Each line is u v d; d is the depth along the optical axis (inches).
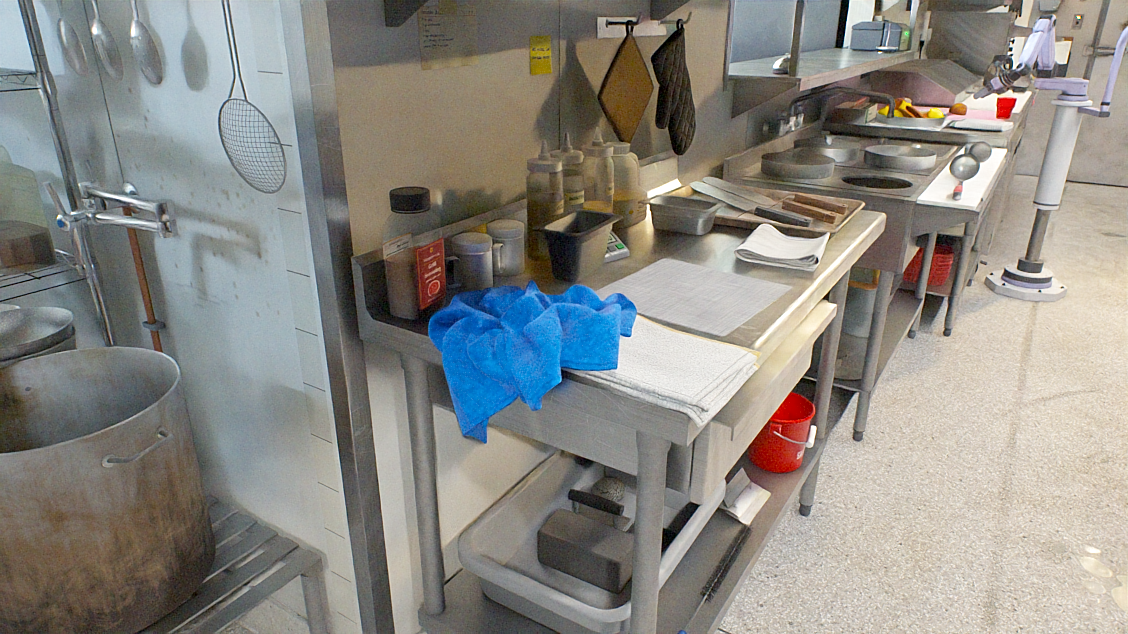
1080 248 183.27
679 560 58.01
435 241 47.40
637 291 52.55
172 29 48.20
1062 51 246.07
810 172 95.68
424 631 63.16
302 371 52.52
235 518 59.83
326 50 43.06
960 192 84.58
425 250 46.56
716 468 42.98
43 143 63.15
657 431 37.96
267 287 51.57
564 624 54.87
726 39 91.78
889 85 156.60
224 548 68.98
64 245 67.22
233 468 62.93
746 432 46.85
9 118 65.19
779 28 163.81
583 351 40.30
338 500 55.35
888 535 82.99
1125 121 240.30
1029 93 178.61
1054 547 81.23
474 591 60.22
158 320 61.74
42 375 52.93
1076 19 241.71
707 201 67.04
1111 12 233.73
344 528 56.15
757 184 95.79
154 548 48.01
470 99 54.51
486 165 57.67
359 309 48.15
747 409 41.21
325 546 58.56
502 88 57.34
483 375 42.77
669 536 66.33
